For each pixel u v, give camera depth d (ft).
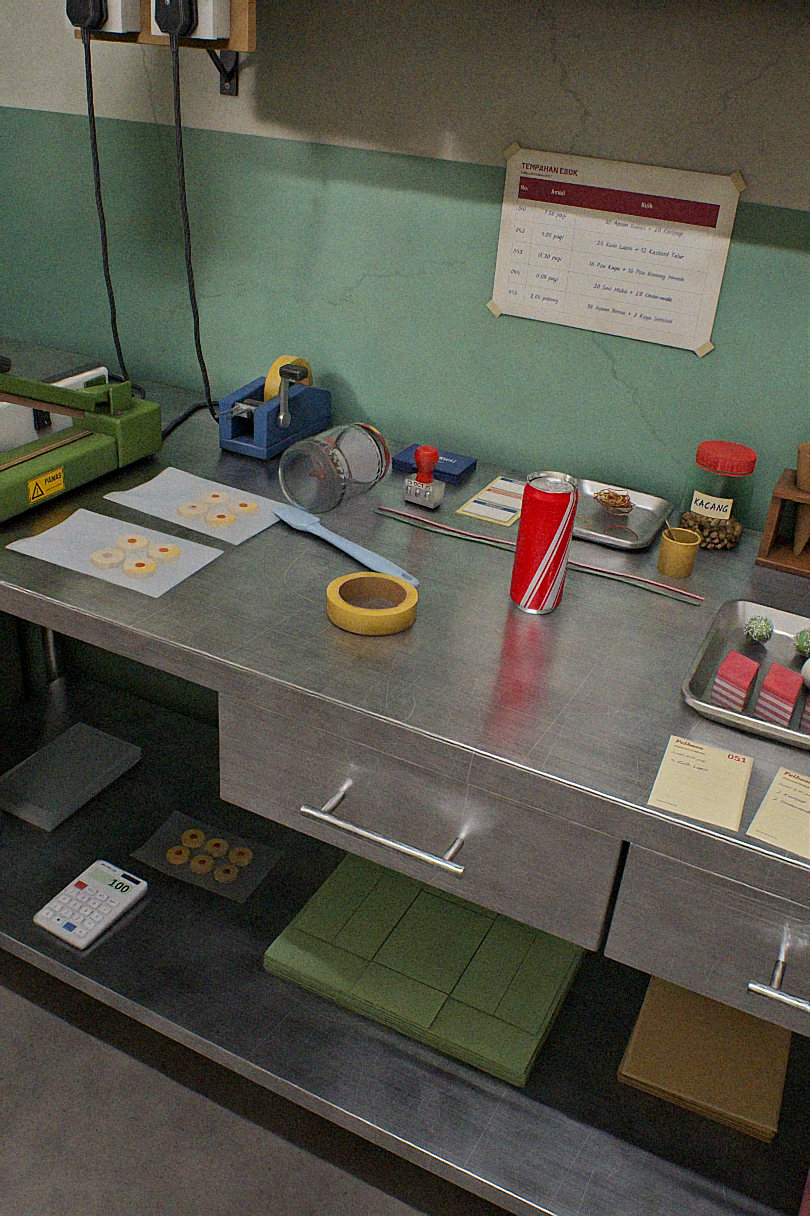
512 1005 4.689
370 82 4.543
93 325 5.802
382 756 3.252
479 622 3.695
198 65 4.874
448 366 4.936
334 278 5.015
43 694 6.689
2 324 6.110
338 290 5.032
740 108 3.939
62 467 4.267
